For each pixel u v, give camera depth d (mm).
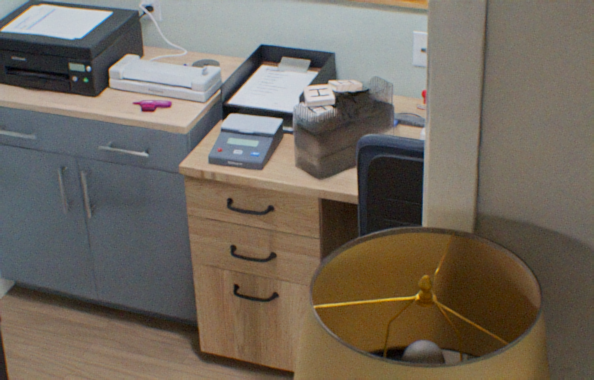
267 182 3163
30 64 3534
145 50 3811
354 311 1543
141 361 3662
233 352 3569
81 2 3874
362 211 3002
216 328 3544
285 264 3313
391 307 1565
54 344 3749
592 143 1419
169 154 3395
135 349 3716
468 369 1240
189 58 3740
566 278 1533
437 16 1395
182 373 3605
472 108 1441
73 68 3479
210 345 3591
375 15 3498
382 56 3561
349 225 3488
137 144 3420
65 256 3773
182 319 3819
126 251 3658
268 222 3258
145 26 3828
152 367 3635
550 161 1453
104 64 3517
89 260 3741
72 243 3731
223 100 3419
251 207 3253
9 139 3603
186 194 3317
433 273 1523
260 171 3202
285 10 3604
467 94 1434
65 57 3471
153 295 3713
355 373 1272
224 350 3579
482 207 1526
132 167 3472
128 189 3523
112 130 3428
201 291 3488
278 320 3432
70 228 3700
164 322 3838
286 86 3500
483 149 1481
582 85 1384
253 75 3577
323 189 3108
